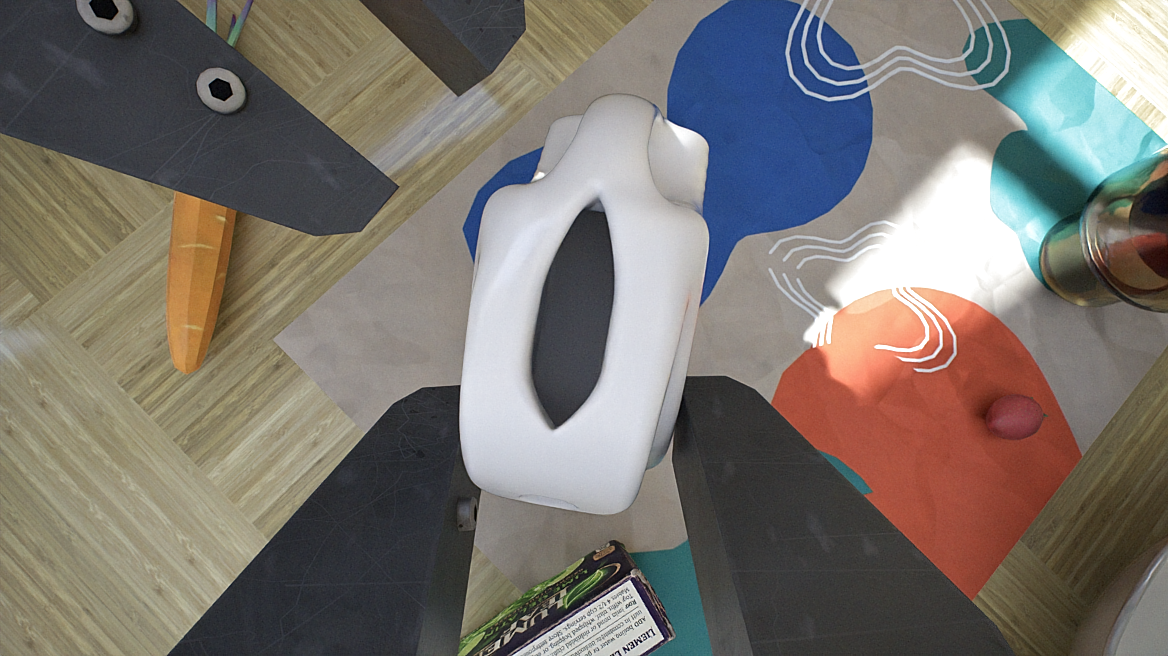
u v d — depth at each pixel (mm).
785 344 306
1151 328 324
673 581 284
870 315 312
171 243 264
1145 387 319
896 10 342
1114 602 238
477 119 312
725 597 91
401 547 92
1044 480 306
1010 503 303
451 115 311
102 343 280
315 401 284
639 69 324
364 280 294
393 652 78
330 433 282
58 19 78
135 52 82
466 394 96
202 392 280
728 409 117
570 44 323
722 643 95
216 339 284
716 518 96
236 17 310
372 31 315
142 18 81
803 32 335
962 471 303
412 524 95
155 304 285
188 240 263
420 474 104
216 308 271
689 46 328
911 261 319
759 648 78
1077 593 299
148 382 279
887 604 83
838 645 78
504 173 308
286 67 308
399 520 96
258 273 291
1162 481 311
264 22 311
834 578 86
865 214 321
